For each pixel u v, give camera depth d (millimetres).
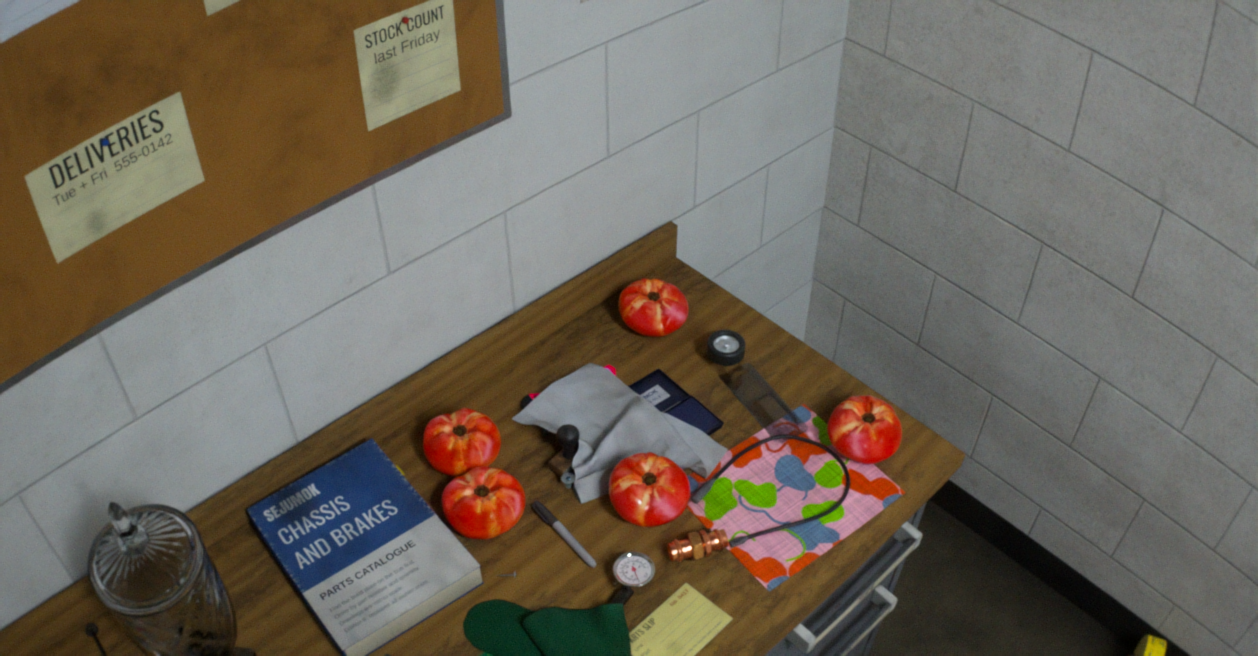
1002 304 1918
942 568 2210
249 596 1316
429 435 1464
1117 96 1500
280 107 1123
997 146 1753
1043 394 1935
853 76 1941
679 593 1326
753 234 2037
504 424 1548
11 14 813
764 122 1862
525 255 1592
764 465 1482
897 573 1714
